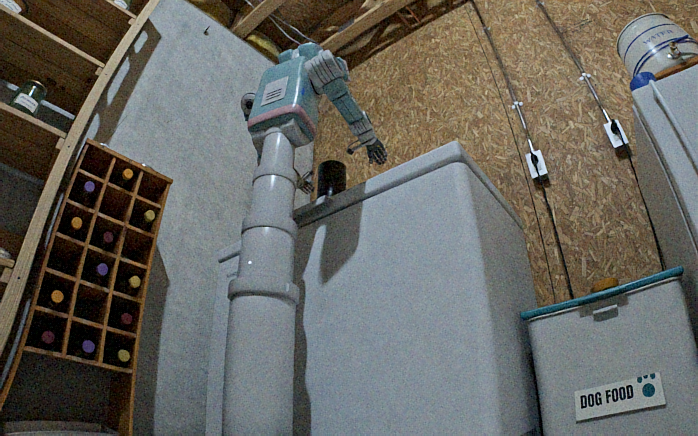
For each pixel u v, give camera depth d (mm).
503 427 606
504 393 651
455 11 1992
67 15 1030
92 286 879
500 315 748
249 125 999
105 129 1271
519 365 773
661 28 848
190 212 1530
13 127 758
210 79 1826
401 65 2122
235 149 1847
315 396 871
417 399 703
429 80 1918
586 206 1173
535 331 793
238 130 1900
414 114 1898
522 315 820
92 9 1029
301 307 1017
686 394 526
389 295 843
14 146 826
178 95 1628
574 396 679
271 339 707
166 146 1510
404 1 1950
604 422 612
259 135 992
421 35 2110
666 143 585
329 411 828
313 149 2386
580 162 1237
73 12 1024
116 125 1319
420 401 697
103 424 945
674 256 733
